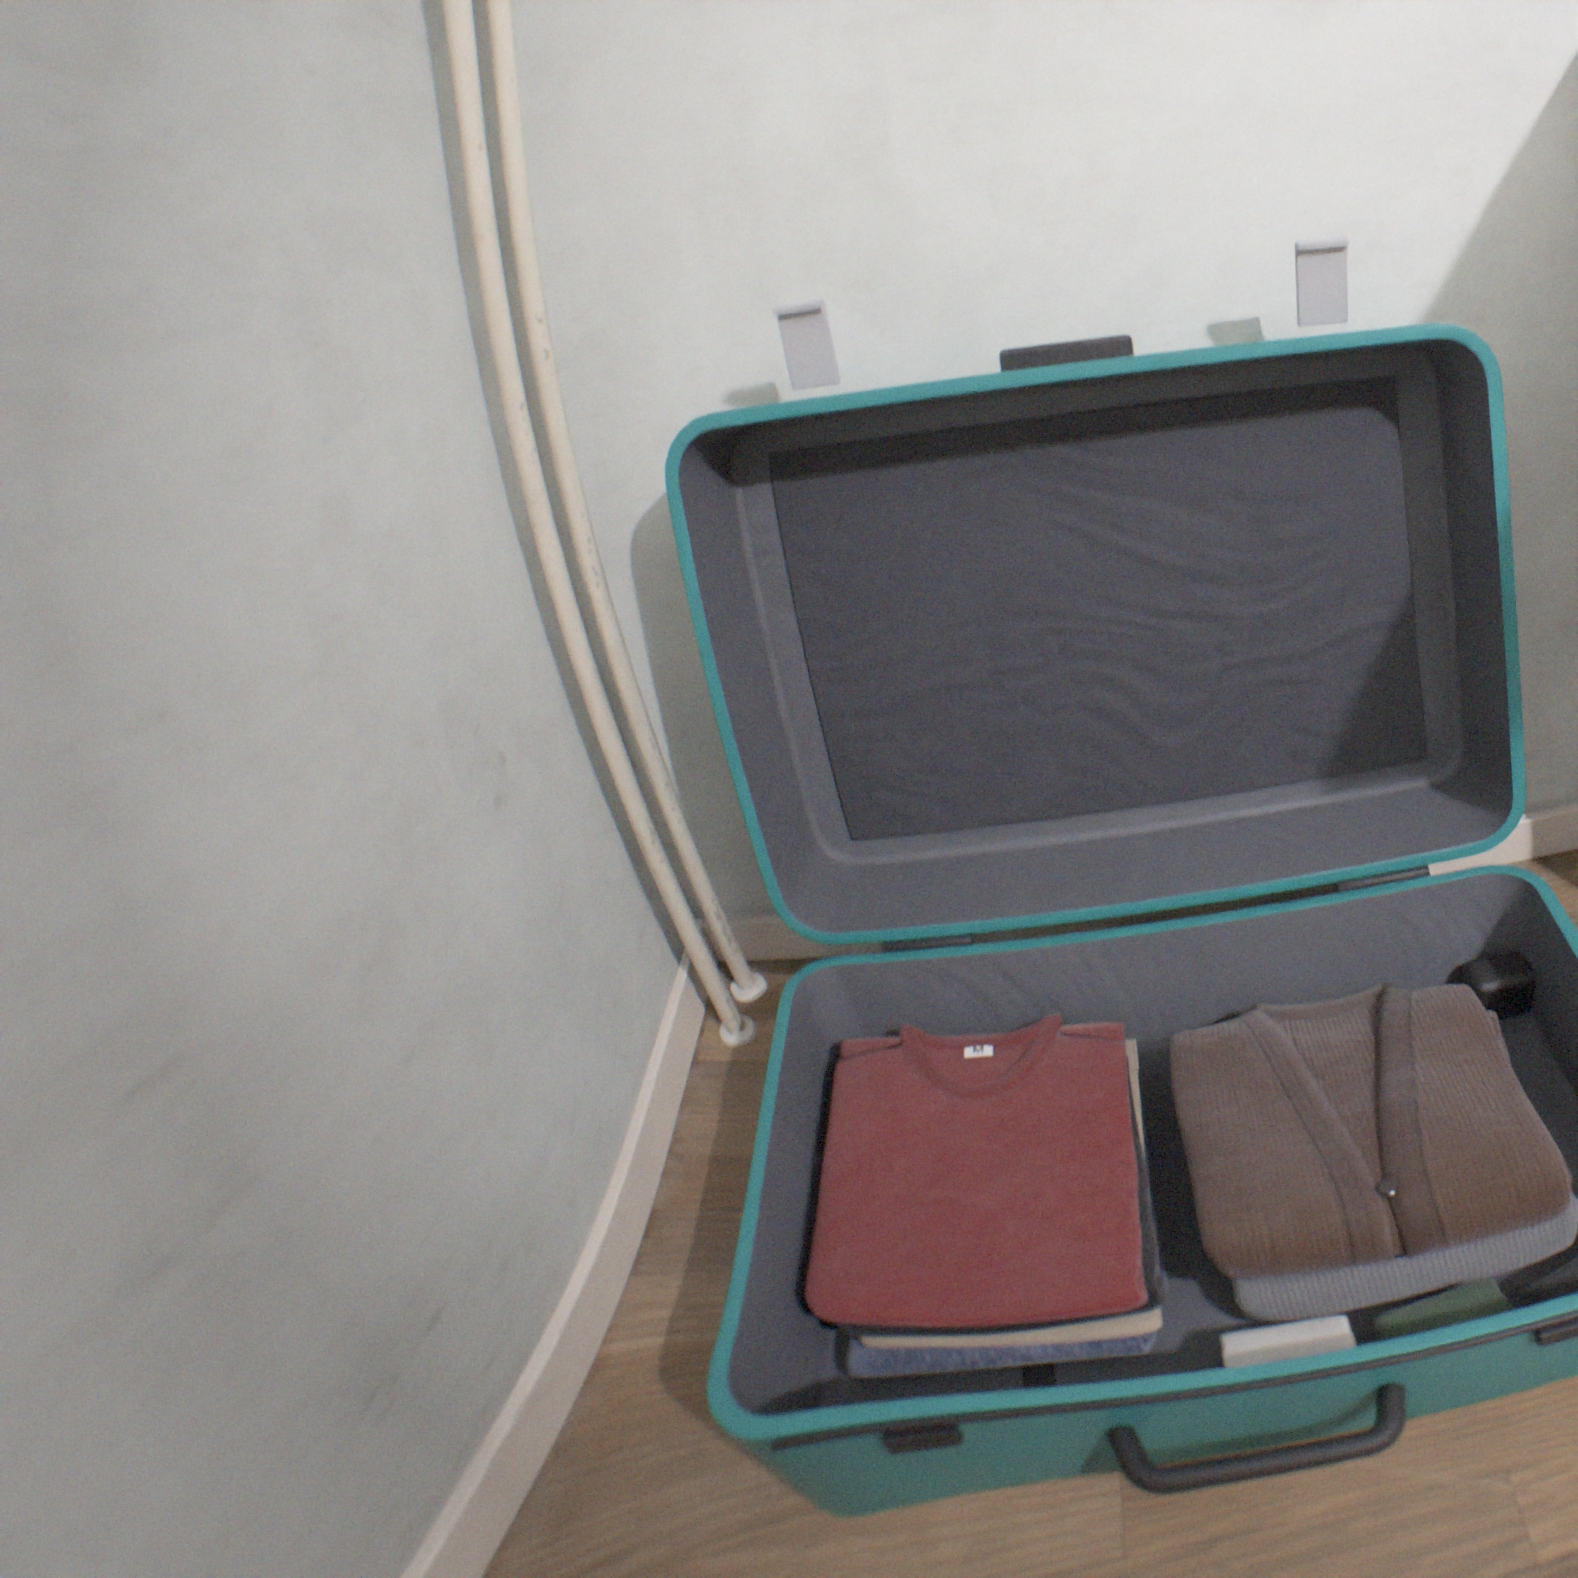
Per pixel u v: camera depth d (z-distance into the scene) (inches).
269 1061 18.17
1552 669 47.17
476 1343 21.77
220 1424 17.10
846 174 35.37
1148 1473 19.99
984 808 40.13
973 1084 32.49
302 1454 18.24
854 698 38.40
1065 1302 24.35
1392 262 40.54
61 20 17.18
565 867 31.88
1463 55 38.81
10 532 15.45
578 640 32.36
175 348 18.24
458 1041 23.29
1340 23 37.58
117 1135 15.94
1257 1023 35.58
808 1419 19.11
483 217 27.70
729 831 41.30
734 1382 20.03
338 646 21.90
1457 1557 20.75
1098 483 39.20
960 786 39.79
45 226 16.45
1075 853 40.50
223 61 19.88
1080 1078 32.80
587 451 35.70
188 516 18.12
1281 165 38.65
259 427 20.08
